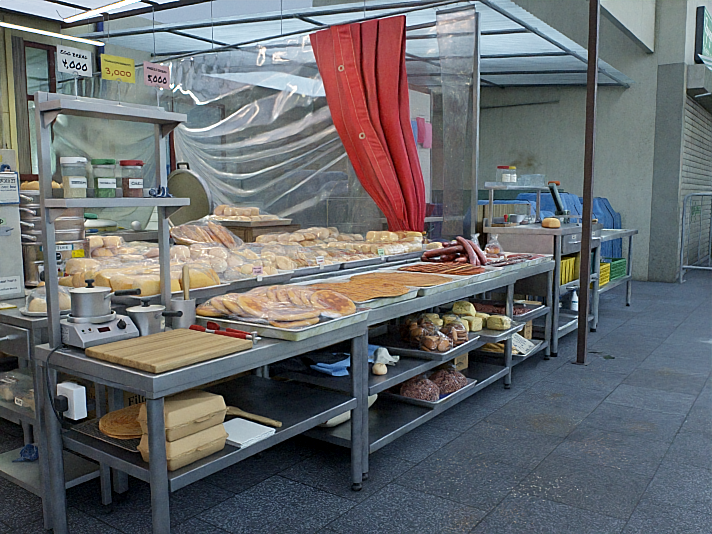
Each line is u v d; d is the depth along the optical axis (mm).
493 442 2740
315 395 2264
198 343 1761
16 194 2217
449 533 1999
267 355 1827
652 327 5111
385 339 3133
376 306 2354
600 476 2399
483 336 3070
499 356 3641
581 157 8187
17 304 2150
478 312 3476
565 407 3189
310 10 5172
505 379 3488
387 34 4449
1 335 1991
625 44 7737
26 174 6716
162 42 7179
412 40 6161
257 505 2185
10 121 6430
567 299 6465
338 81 4669
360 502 2206
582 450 2647
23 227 2523
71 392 1655
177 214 5309
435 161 9425
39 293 2380
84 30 7256
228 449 1780
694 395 3364
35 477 2059
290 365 2653
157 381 1519
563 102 8248
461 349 2887
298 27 5907
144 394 1538
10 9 6531
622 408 3167
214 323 1996
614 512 2123
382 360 2697
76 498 2231
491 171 8928
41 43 6882
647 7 7144
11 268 2253
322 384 2488
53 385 1832
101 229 5543
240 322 1966
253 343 1850
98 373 1644
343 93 4641
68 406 1671
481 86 8801
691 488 2291
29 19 6737
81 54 1729
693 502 2185
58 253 2539
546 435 2817
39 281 2456
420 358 2777
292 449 2672
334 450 2661
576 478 2384
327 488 2313
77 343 1760
